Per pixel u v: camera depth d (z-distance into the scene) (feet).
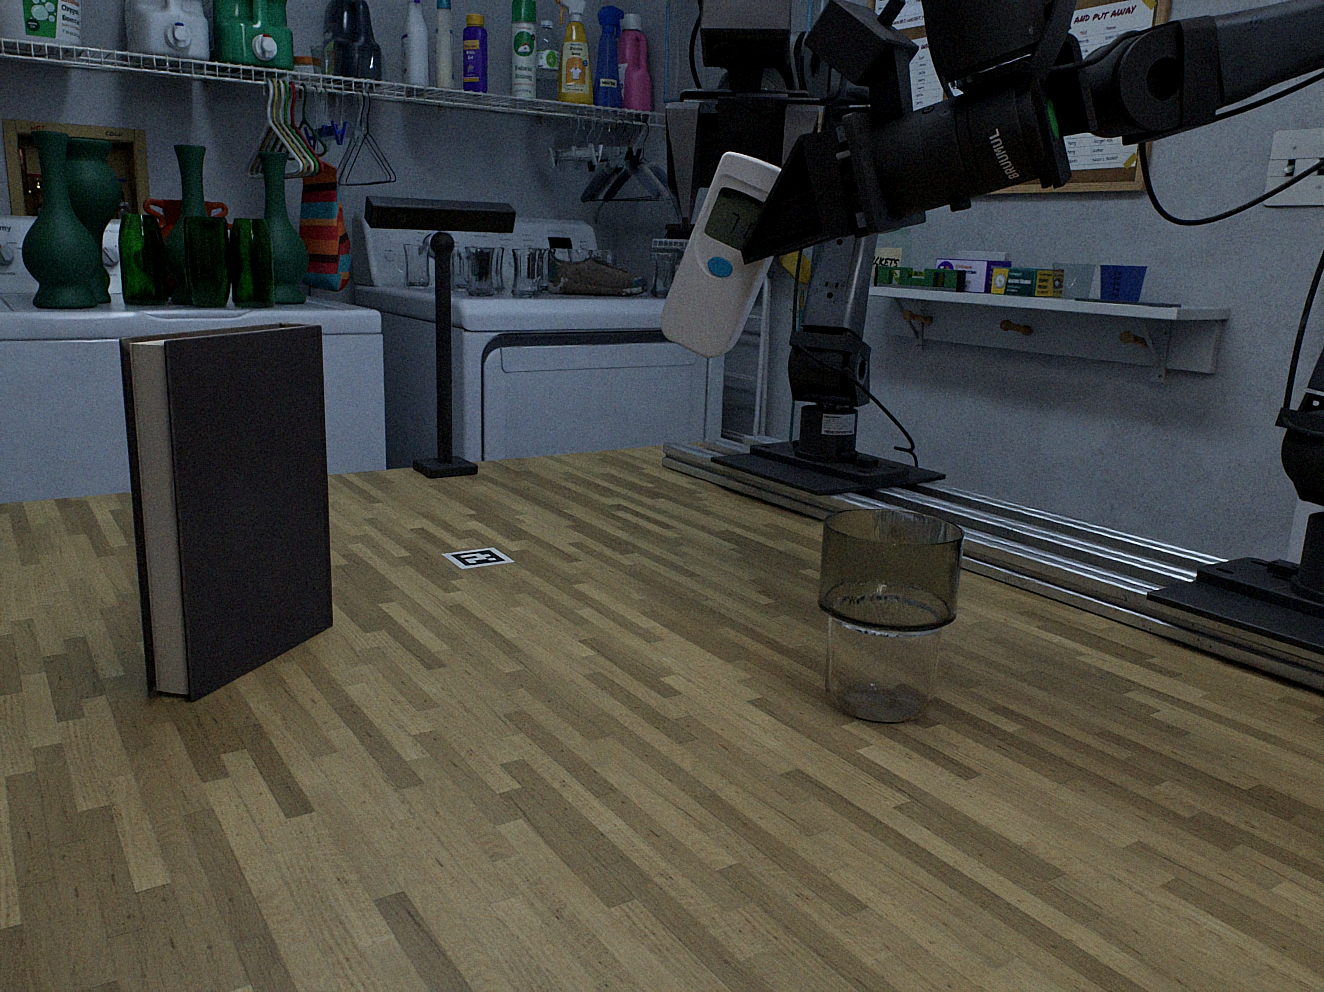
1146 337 5.947
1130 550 3.155
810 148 2.206
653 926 1.456
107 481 6.228
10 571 2.839
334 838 1.641
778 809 1.770
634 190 10.536
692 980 1.352
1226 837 1.731
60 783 1.774
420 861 1.588
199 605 2.080
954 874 1.602
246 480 2.172
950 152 2.096
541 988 1.328
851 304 3.763
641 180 9.347
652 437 8.273
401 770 1.856
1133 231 6.199
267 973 1.338
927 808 1.790
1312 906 1.553
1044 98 2.044
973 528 3.375
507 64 9.953
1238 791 1.883
